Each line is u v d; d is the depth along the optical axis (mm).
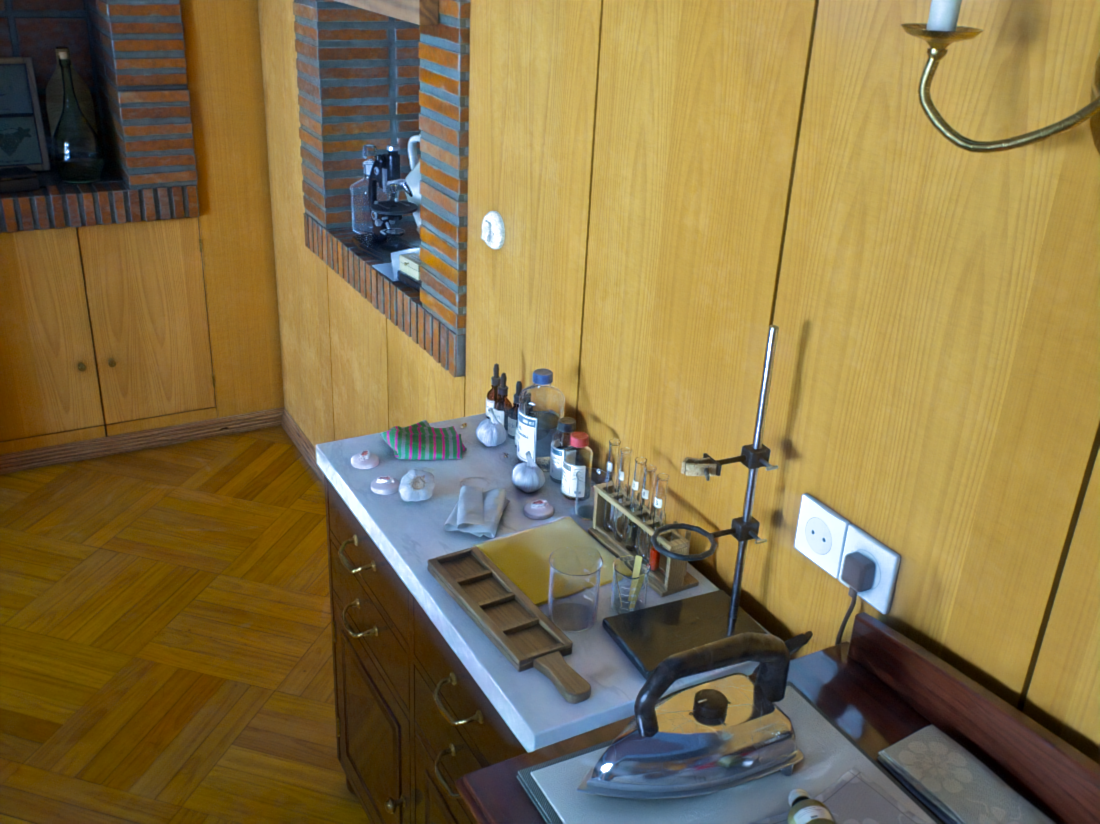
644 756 1066
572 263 1877
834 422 1361
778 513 1491
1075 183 1017
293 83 3129
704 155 1502
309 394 3556
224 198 3495
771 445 1479
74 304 3401
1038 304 1074
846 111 1255
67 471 3511
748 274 1461
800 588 1477
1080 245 1023
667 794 1070
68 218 3276
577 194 1823
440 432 2021
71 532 3182
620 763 1067
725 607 1539
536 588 1575
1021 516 1135
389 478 1838
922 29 946
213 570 3036
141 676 2616
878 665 1298
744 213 1447
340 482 1872
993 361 1133
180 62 3252
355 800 2287
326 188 2980
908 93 1172
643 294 1696
